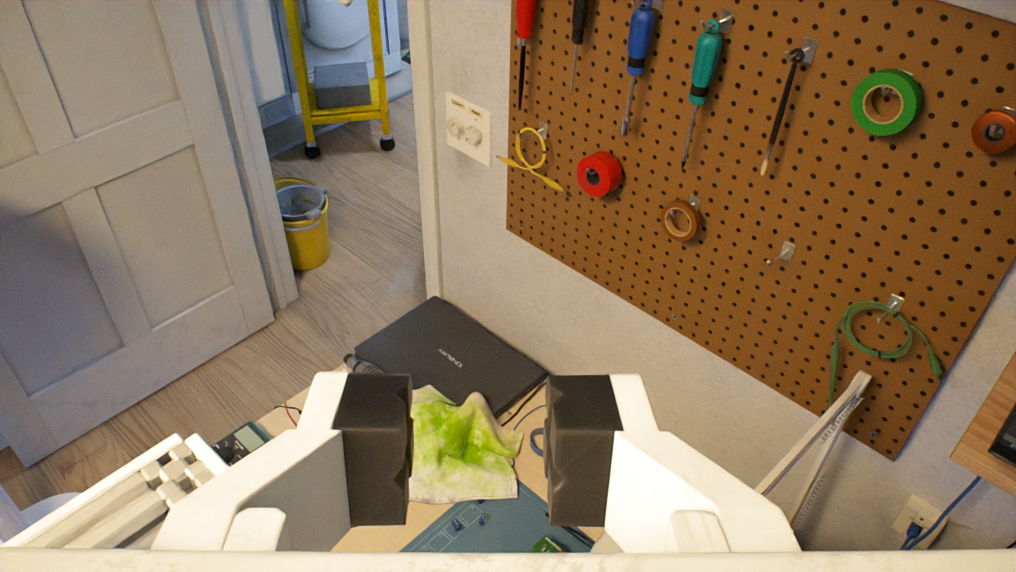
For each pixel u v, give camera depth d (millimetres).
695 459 101
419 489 1381
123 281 2226
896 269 941
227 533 87
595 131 1186
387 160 3539
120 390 2406
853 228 956
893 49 817
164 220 2245
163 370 2495
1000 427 785
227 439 1435
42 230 1989
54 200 1961
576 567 74
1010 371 842
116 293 2228
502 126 1370
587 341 1503
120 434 2394
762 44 922
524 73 1185
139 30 1923
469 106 1399
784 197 1005
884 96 849
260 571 72
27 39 1732
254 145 2386
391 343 1626
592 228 1300
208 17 2073
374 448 108
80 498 292
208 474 301
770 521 90
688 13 972
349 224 3186
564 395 115
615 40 1074
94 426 2398
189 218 2305
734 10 926
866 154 897
